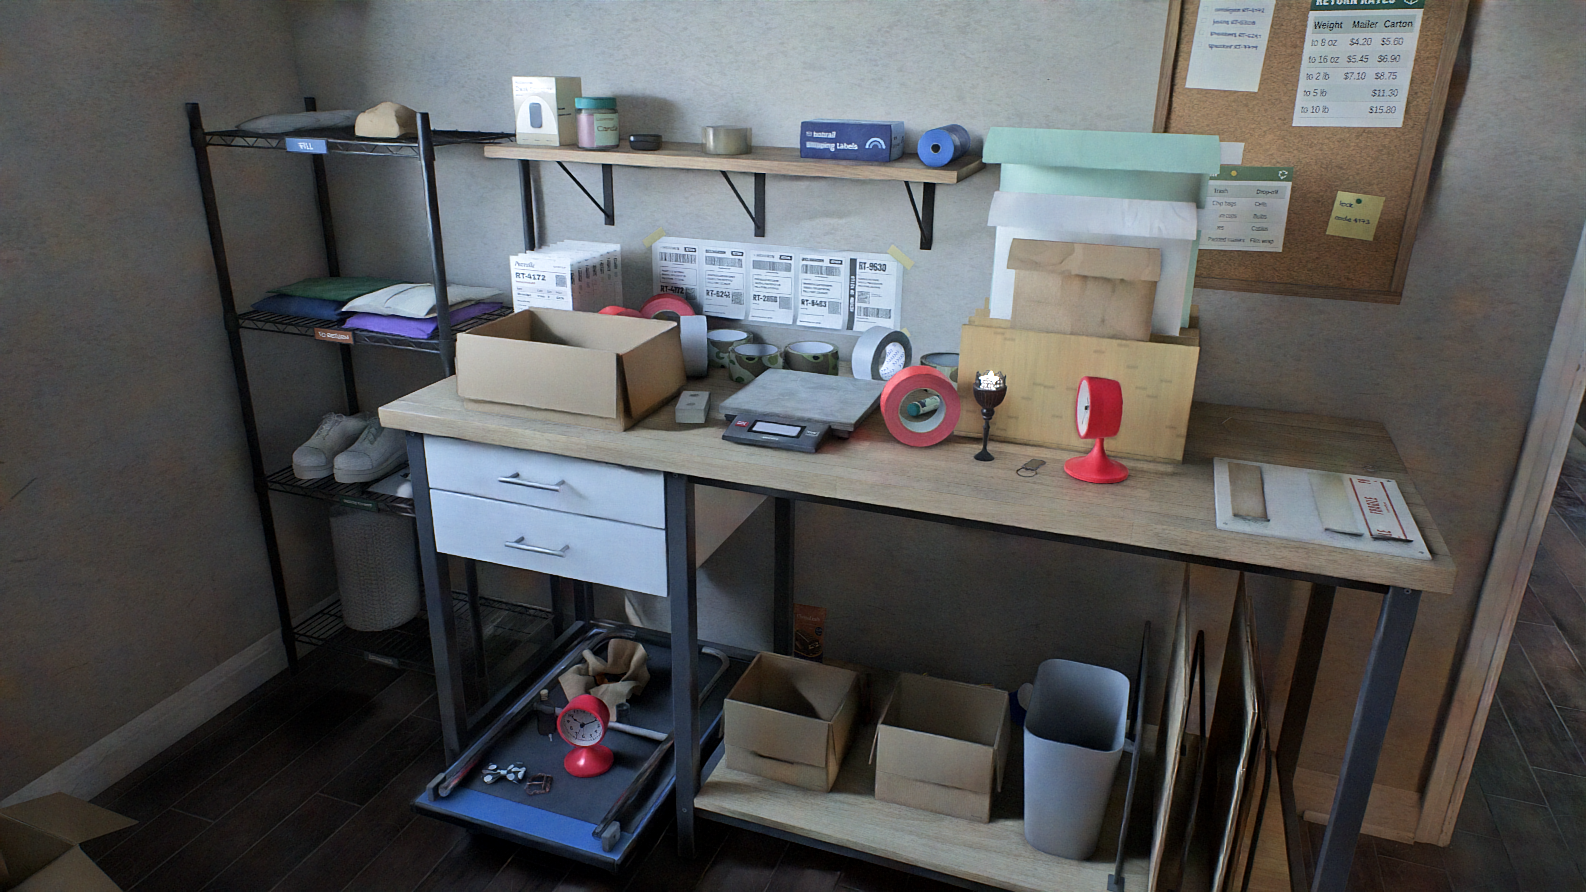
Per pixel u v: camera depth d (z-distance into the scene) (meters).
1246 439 1.832
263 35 2.403
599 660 2.396
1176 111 1.881
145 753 2.347
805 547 2.463
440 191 2.481
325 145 2.110
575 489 1.864
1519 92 1.709
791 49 2.088
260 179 2.449
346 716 2.522
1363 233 1.843
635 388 1.811
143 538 2.285
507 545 1.913
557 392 1.817
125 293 2.168
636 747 2.191
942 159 1.824
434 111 2.414
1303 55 1.785
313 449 2.505
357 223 2.595
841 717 2.031
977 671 2.416
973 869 1.851
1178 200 1.702
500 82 2.332
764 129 2.162
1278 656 2.161
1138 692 2.165
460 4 2.302
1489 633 1.994
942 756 1.930
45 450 2.053
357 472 2.468
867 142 1.893
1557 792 2.331
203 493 2.416
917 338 2.199
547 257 2.145
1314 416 1.955
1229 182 1.889
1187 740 2.210
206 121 2.293
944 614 2.396
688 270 2.326
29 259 1.975
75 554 2.141
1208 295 1.975
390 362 2.706
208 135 2.209
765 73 2.122
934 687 2.111
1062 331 1.716
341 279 2.467
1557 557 3.438
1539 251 1.772
